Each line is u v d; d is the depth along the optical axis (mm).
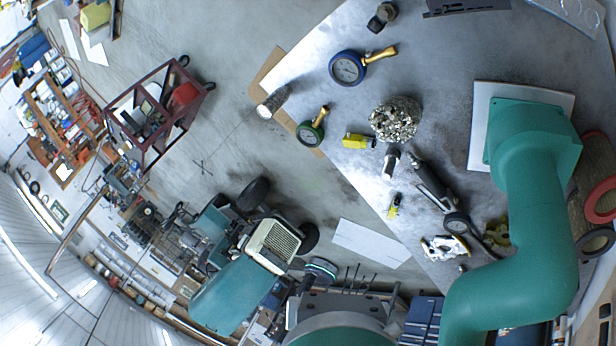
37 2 830
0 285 1175
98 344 2738
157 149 2034
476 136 330
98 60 2269
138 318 6108
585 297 420
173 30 1496
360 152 494
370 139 444
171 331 7515
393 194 542
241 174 2756
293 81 431
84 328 2792
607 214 166
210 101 2001
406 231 625
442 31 250
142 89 1364
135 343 4143
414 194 510
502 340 1517
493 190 392
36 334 1308
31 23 1947
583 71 152
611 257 236
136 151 1455
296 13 1111
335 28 318
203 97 1683
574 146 177
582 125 200
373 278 3155
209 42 1486
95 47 2063
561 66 175
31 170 5046
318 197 2397
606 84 130
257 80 1602
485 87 267
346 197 2192
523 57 207
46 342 1427
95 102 3459
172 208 6185
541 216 164
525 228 177
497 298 171
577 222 248
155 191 5777
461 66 272
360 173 541
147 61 1913
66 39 2201
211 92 1903
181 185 4183
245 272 2047
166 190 5059
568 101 193
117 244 7188
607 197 177
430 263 693
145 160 4251
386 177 420
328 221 2671
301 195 2511
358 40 319
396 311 3435
